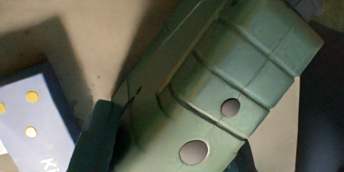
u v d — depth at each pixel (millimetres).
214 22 102
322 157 416
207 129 102
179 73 105
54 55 154
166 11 158
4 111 140
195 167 107
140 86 132
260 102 103
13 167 174
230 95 99
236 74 96
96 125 103
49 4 144
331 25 1094
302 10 97
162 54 130
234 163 114
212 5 112
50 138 150
